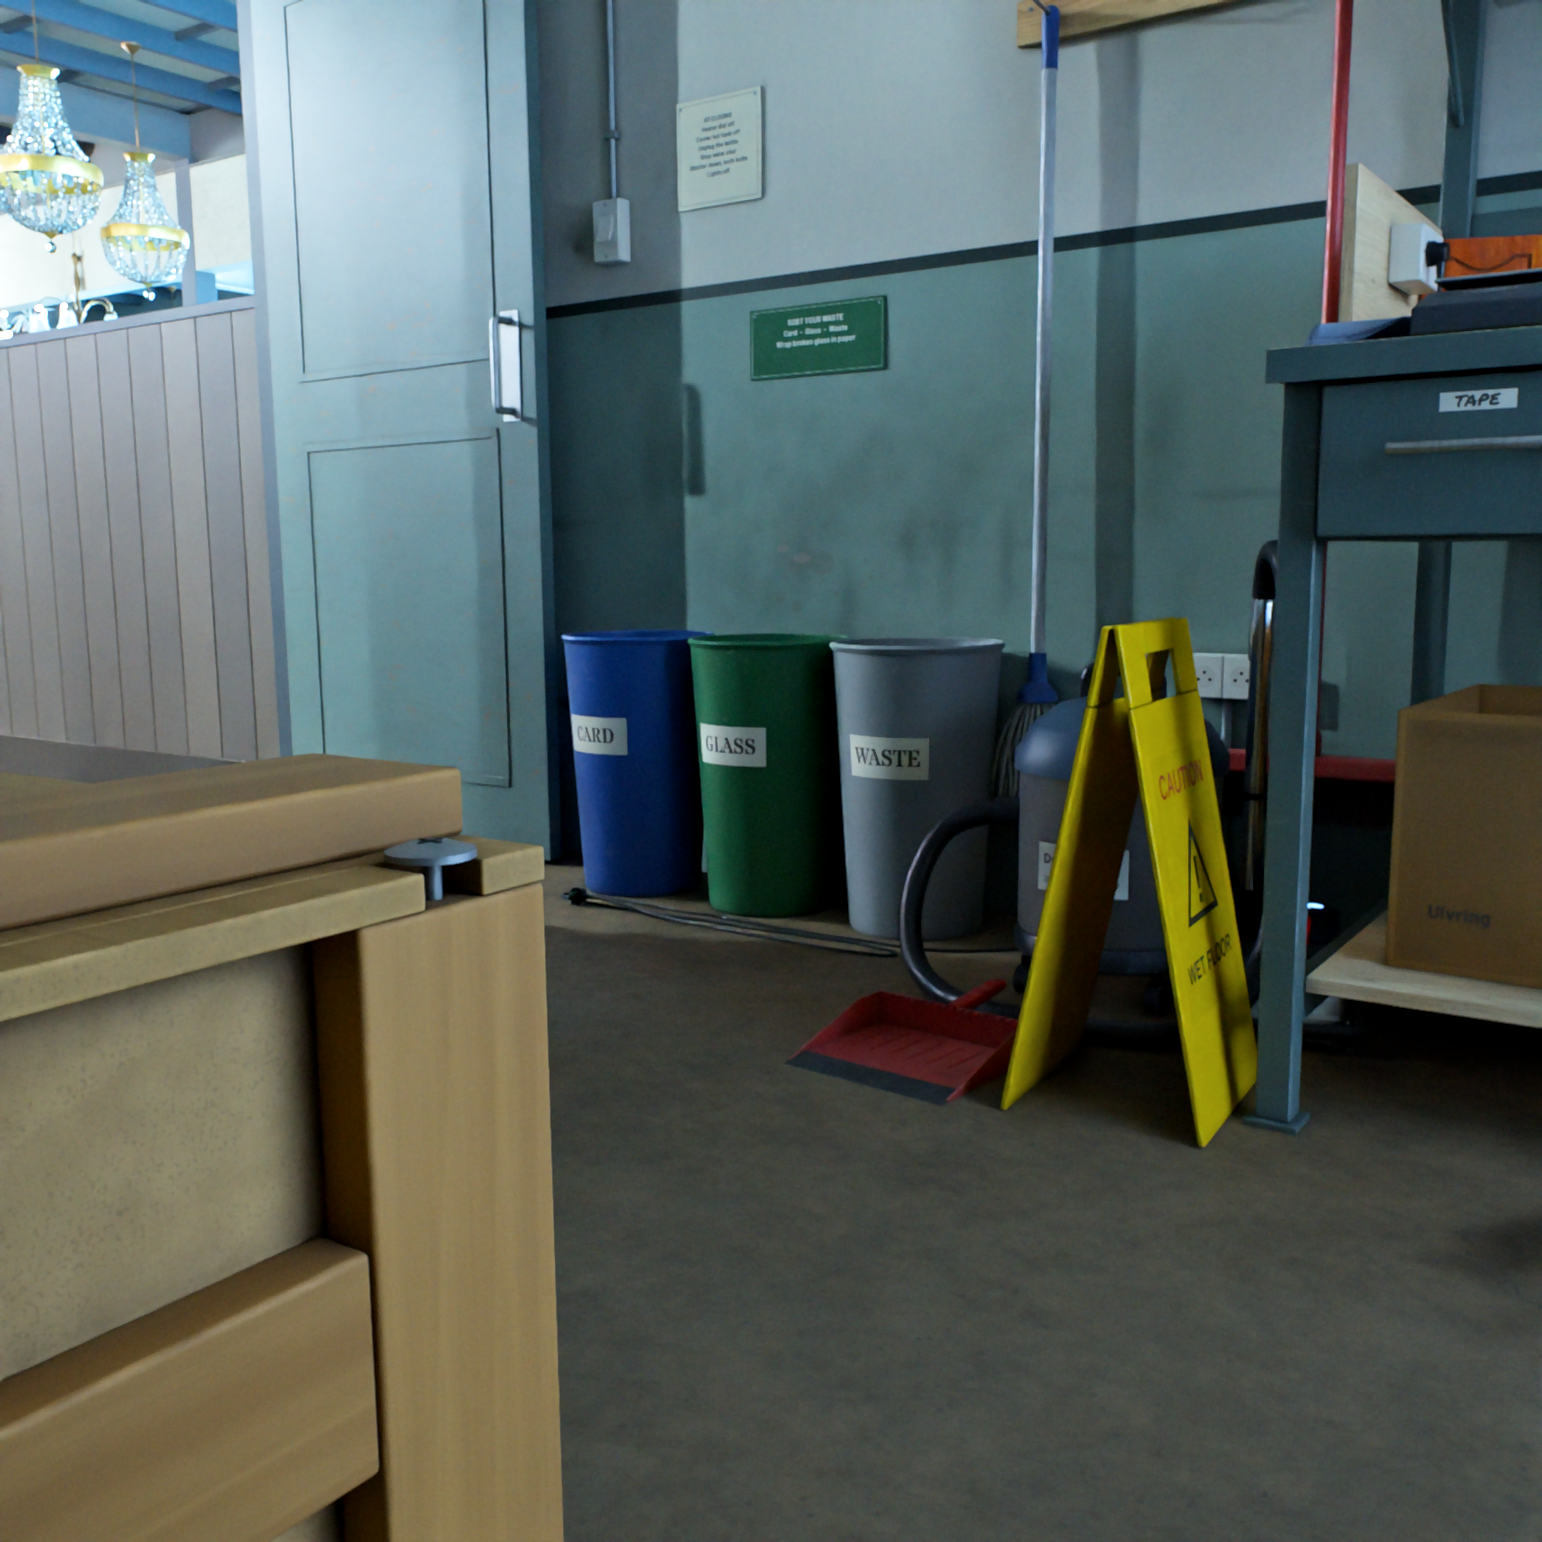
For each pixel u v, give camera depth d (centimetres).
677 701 284.3
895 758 248.6
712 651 266.1
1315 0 224.8
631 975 235.7
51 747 449.4
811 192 278.0
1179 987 164.2
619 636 306.7
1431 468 151.2
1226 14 232.3
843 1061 192.6
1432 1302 130.9
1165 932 163.8
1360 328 161.5
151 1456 29.8
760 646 261.5
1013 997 222.1
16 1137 28.9
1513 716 163.6
